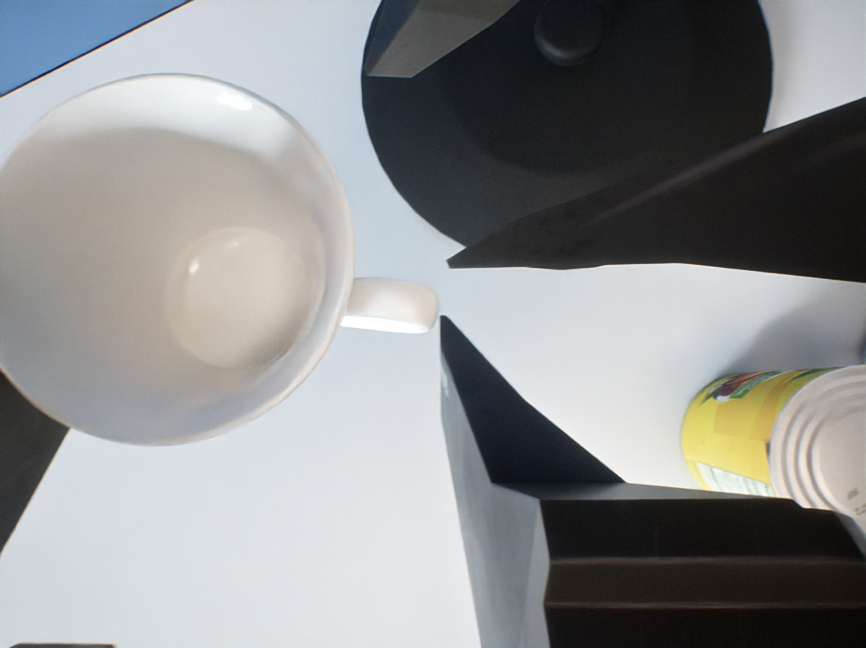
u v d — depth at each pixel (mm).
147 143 120
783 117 336
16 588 355
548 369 335
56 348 112
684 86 320
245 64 376
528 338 338
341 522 338
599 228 66
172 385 126
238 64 376
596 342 334
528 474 72
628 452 326
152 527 350
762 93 329
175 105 113
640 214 61
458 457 98
